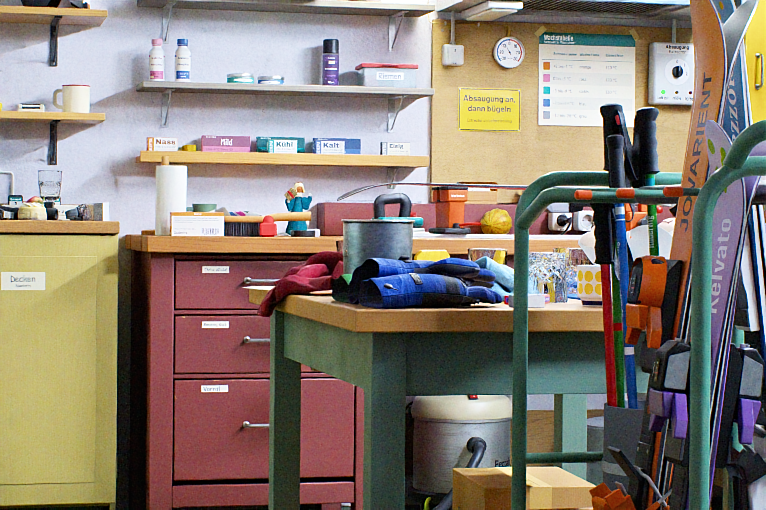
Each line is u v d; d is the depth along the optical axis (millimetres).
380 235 3412
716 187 2276
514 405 2998
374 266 3203
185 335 5142
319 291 3527
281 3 5564
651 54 5997
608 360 2945
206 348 5156
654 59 5979
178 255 5133
